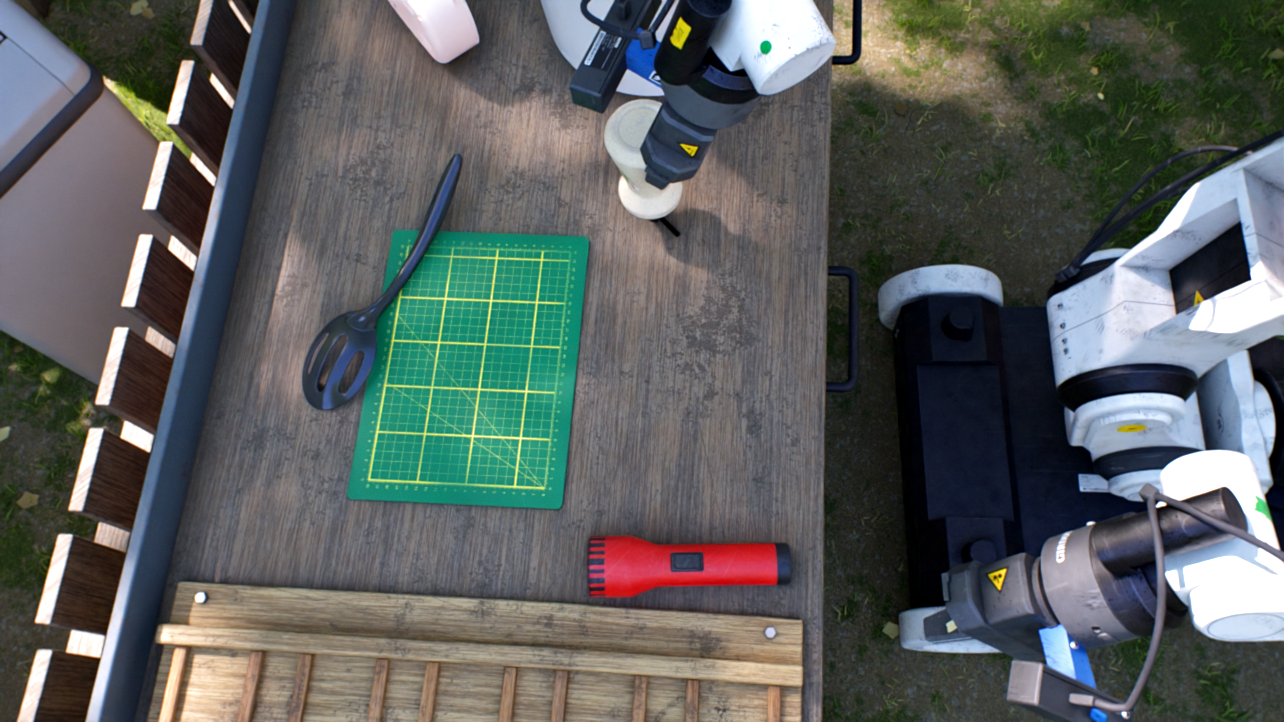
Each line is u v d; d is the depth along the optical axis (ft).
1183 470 2.550
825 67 3.956
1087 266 3.944
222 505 3.545
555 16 3.768
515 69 4.059
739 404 3.527
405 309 3.734
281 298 3.795
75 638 3.945
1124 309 3.631
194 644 3.296
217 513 3.536
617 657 3.181
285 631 3.294
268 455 3.593
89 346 5.513
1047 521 5.162
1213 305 3.239
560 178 3.880
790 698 3.160
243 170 3.857
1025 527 5.159
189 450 3.568
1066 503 5.185
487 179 3.902
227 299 3.777
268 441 3.610
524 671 3.246
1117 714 2.669
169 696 3.277
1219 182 3.285
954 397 5.335
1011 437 5.284
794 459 3.448
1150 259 3.628
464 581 3.394
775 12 2.426
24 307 5.020
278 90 4.106
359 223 3.877
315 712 3.253
